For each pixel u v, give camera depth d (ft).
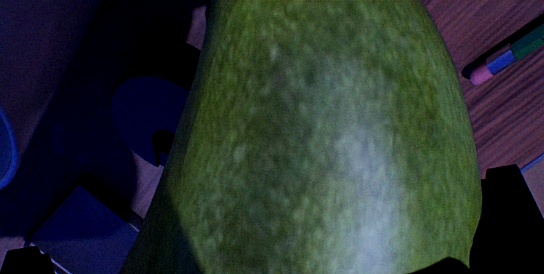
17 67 1.043
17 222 1.825
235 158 0.425
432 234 0.423
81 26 1.199
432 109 0.421
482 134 1.287
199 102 0.446
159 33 1.341
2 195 1.773
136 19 1.336
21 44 1.053
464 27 1.169
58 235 1.791
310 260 0.416
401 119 0.413
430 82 0.423
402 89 0.414
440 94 0.426
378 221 0.414
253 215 0.422
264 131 0.416
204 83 0.444
